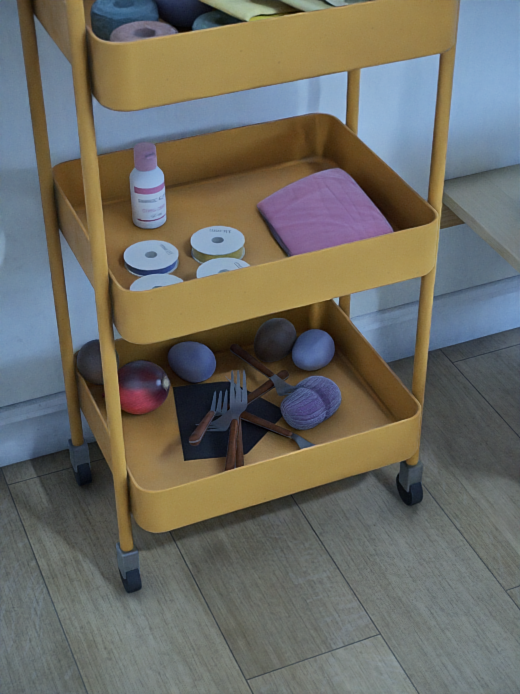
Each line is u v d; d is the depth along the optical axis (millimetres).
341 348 1916
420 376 1703
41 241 1743
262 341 1860
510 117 1951
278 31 1277
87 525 1813
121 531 1646
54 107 1639
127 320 1419
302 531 1801
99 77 1251
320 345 1848
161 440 1757
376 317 2061
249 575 1733
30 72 1489
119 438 1551
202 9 1402
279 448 1742
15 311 1789
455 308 2113
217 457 1728
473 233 2056
